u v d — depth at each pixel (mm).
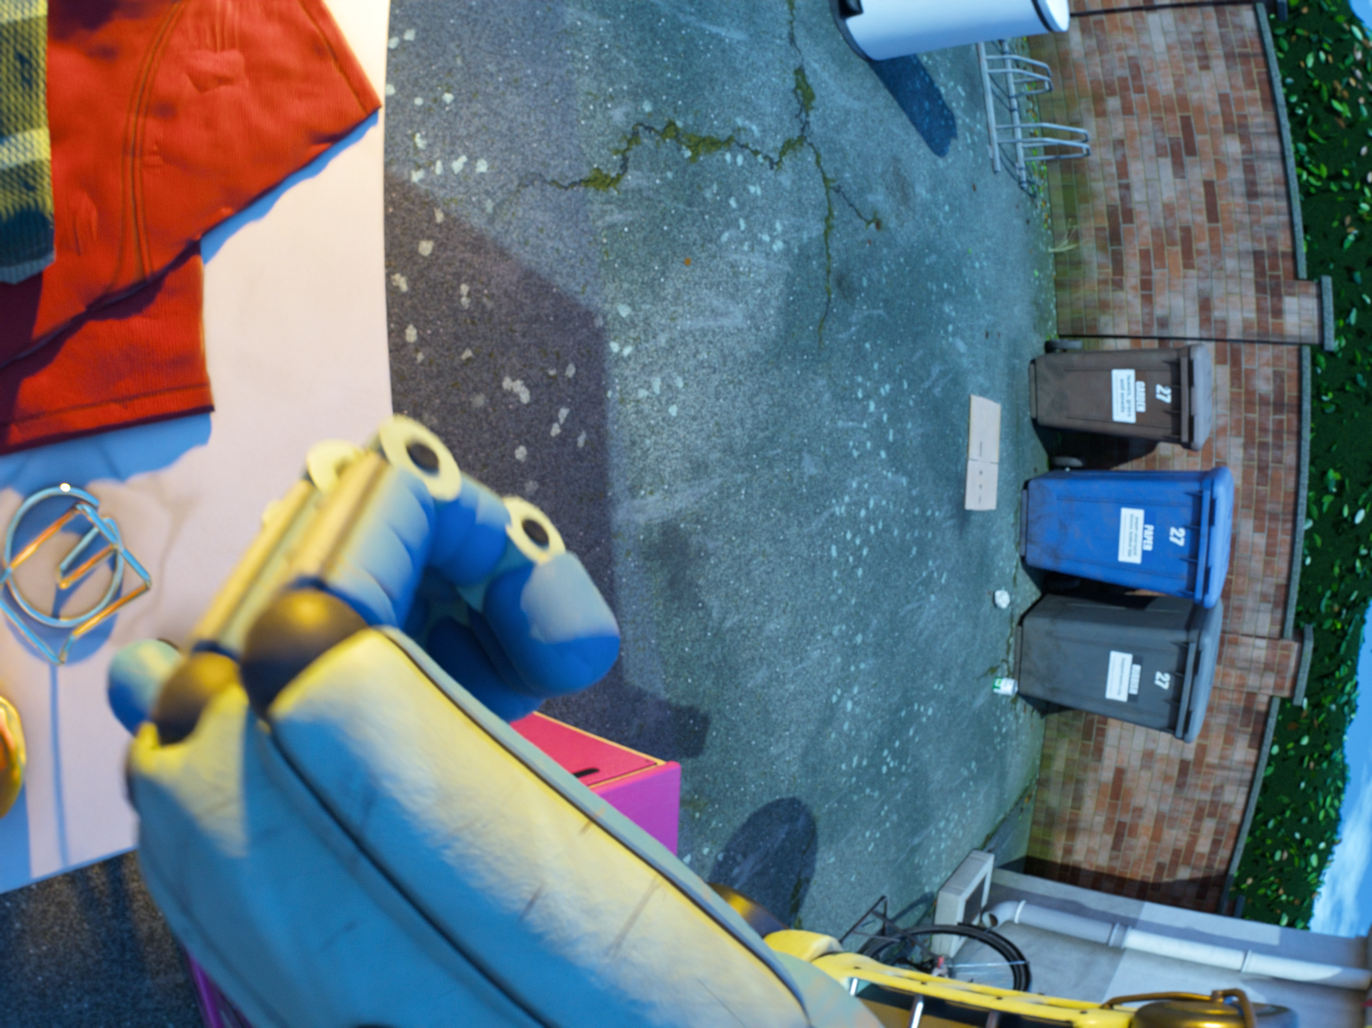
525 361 1470
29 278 295
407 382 1283
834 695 2446
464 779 55
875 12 2135
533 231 1448
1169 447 3804
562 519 1574
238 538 423
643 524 1749
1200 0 3005
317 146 426
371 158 460
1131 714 3408
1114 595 3848
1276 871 3986
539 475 1522
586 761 921
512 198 1401
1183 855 3996
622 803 862
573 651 89
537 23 1376
